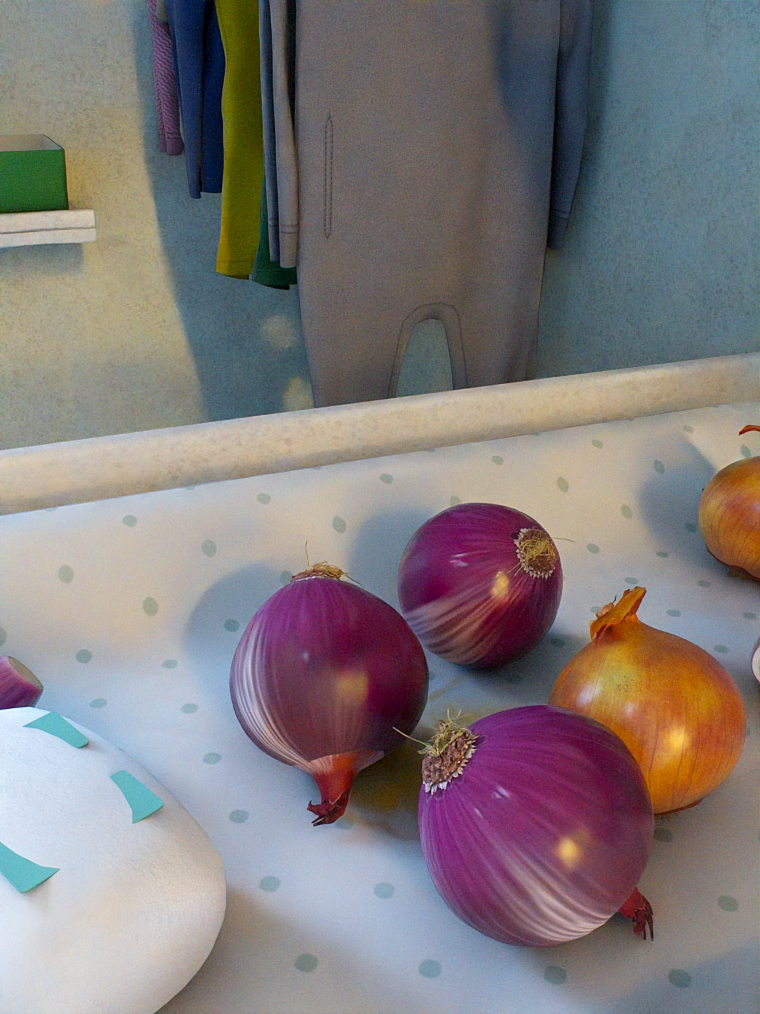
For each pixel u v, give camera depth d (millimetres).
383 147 844
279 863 365
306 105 801
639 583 559
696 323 872
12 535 499
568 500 606
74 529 509
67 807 298
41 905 272
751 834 384
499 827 298
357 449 637
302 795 399
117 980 278
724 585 559
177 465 589
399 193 868
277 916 343
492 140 903
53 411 1401
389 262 891
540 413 686
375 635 378
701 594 549
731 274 823
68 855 283
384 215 870
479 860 300
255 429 602
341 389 921
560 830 295
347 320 895
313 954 329
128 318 1392
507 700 459
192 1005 310
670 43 841
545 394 682
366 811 391
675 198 869
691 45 819
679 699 357
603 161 951
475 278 955
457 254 930
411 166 863
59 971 265
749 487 531
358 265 877
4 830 290
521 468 606
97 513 519
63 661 474
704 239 845
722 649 501
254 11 967
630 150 913
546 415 689
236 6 956
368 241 873
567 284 1039
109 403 1431
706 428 665
